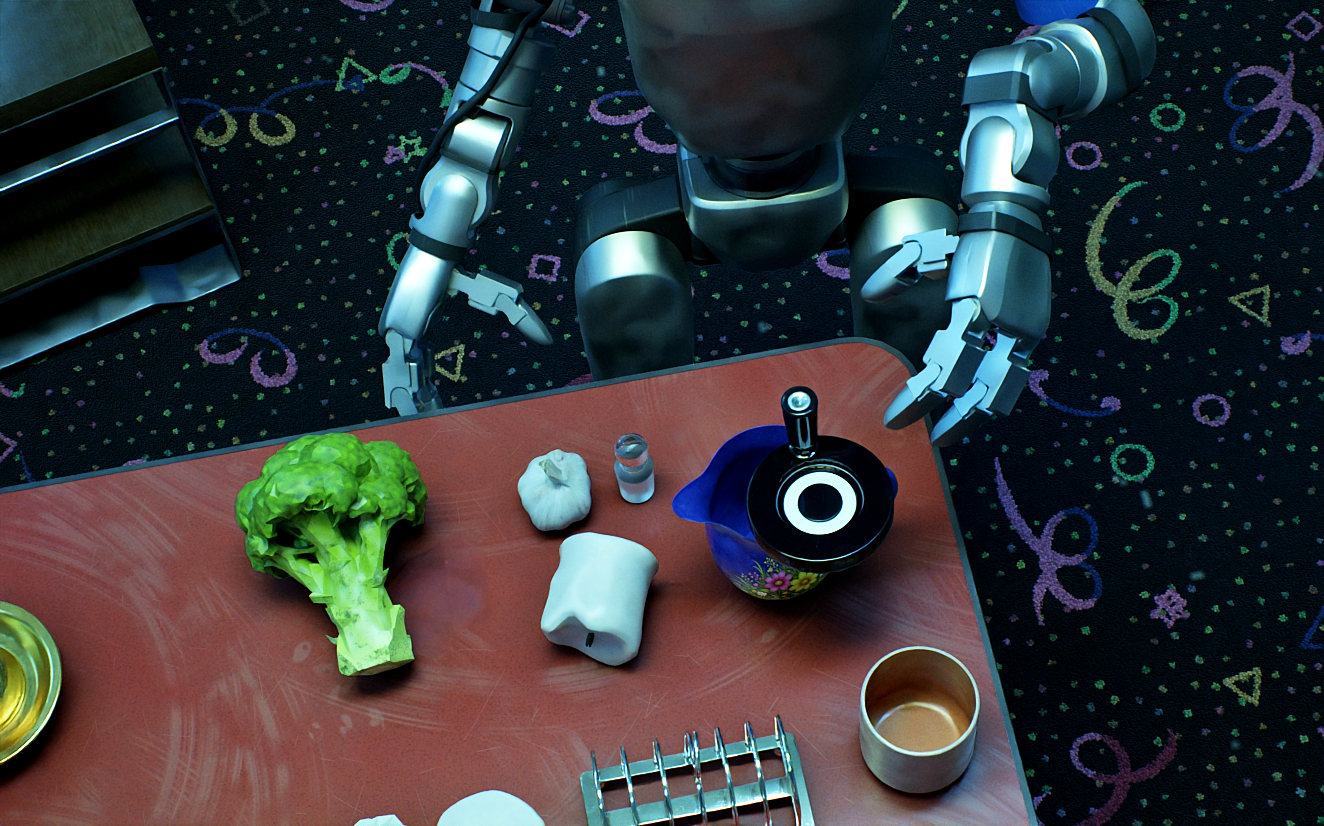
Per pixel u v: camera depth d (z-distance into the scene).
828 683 1.672
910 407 1.529
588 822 1.615
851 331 2.681
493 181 1.828
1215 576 2.500
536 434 1.788
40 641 1.691
